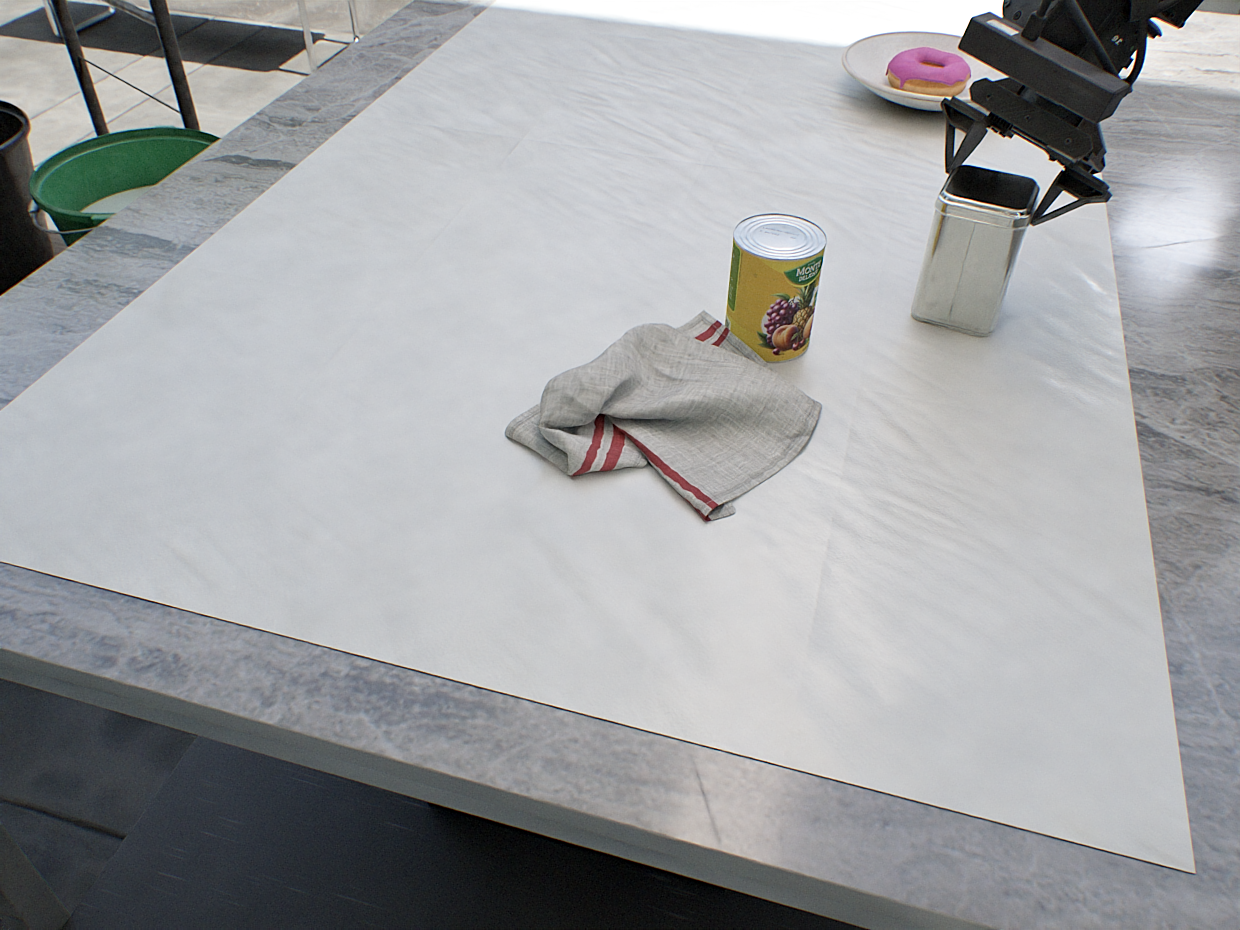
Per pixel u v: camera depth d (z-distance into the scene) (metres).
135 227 1.034
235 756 1.285
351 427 0.800
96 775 1.522
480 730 0.596
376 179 1.119
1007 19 0.796
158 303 0.928
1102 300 0.955
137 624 0.652
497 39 1.449
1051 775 0.578
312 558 0.695
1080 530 0.726
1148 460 0.786
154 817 1.222
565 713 0.606
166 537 0.708
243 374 0.850
